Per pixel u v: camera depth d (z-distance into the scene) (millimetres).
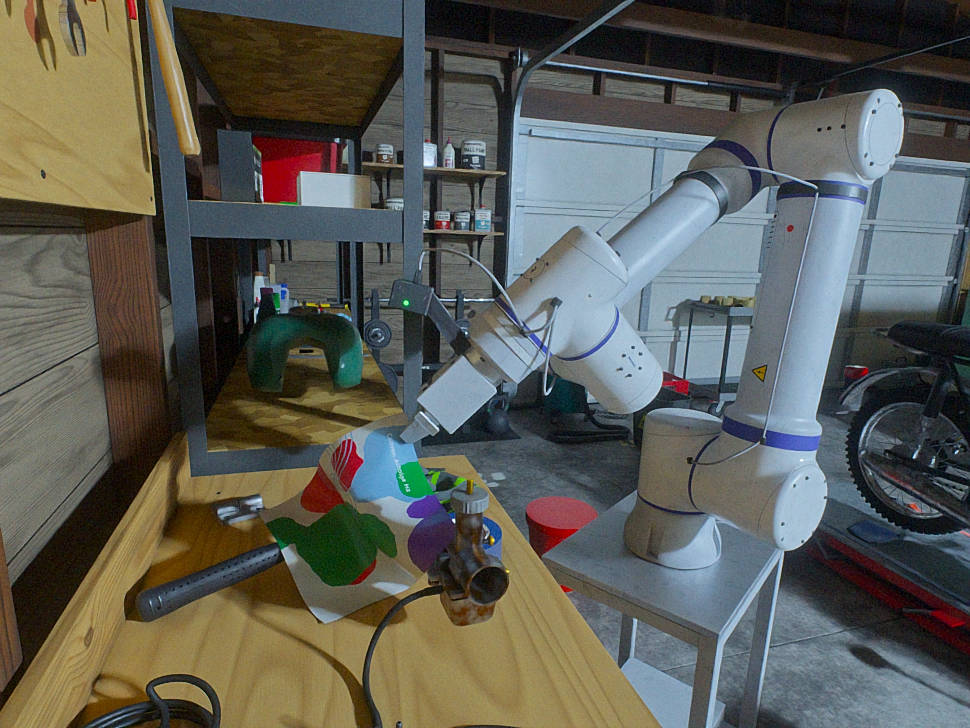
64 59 583
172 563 797
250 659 623
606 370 736
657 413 1200
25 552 694
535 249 4365
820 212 916
